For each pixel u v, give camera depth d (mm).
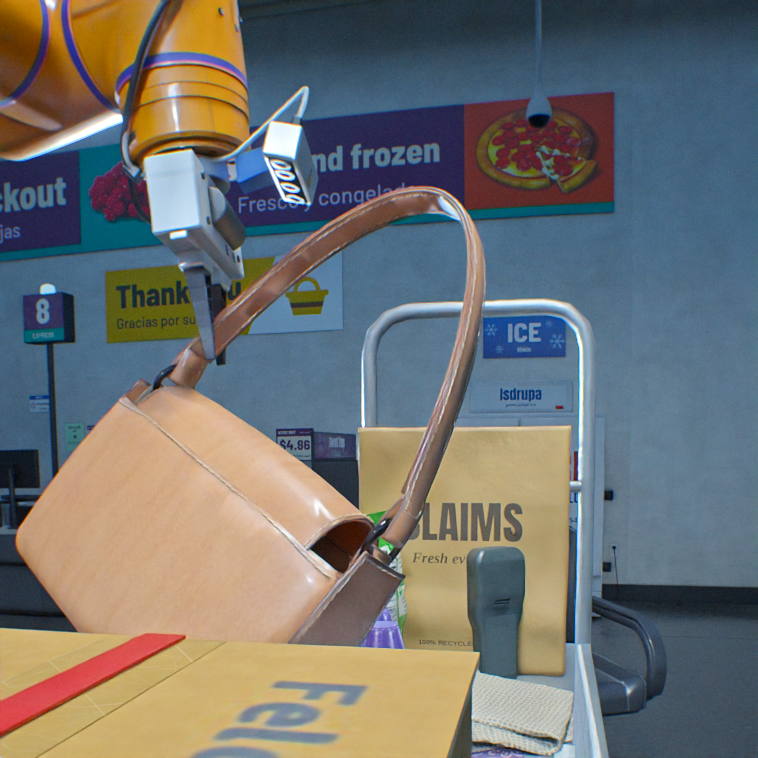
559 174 6198
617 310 6247
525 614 1086
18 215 7295
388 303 6644
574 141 6140
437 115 6346
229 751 169
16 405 7558
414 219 6495
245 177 557
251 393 7008
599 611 2939
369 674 228
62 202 7177
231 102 539
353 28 6414
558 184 6210
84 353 7325
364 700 204
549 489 1066
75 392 7396
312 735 179
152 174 504
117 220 7077
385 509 1121
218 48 530
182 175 504
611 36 5986
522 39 6135
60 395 7436
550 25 6075
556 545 1073
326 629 441
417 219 6490
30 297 4569
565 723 842
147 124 525
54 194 7185
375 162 6505
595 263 6238
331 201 6627
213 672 231
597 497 5670
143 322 7147
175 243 518
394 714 193
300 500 459
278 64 6590
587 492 1249
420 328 6611
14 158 638
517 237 6345
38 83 545
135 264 7103
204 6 523
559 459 1057
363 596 451
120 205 7052
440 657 246
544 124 5002
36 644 264
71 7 536
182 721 188
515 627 1044
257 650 256
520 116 6205
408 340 6646
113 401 7318
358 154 6527
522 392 5901
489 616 1027
